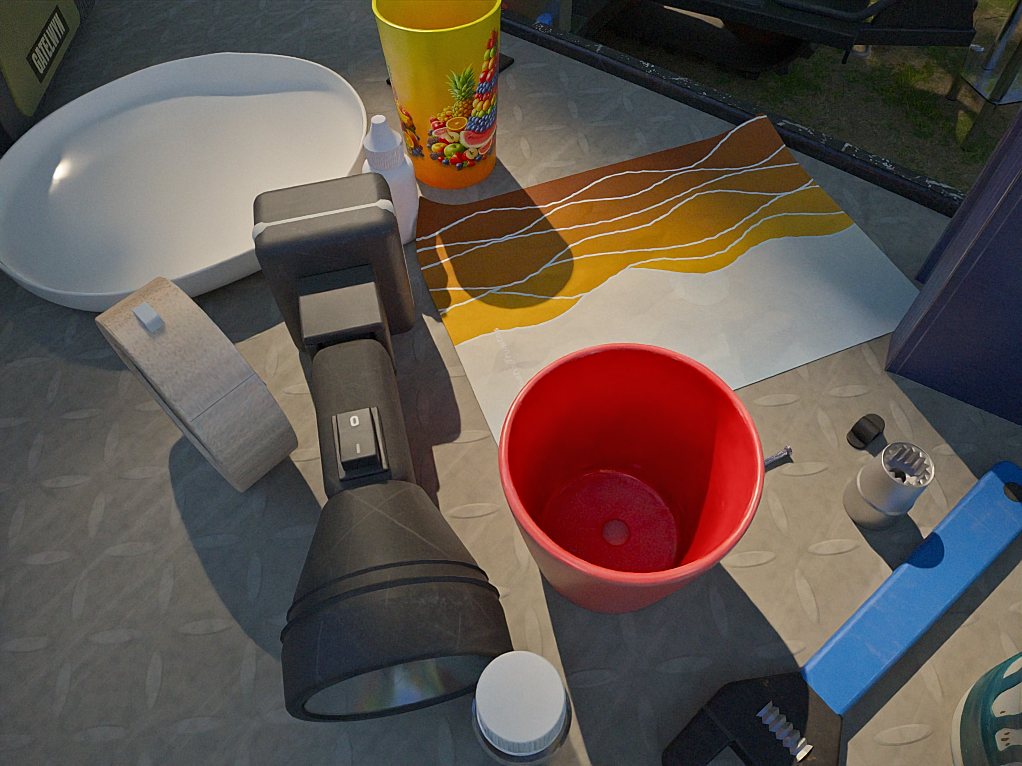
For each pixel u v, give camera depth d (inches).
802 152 20.98
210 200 19.88
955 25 57.42
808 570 13.75
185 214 19.57
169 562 14.09
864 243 18.78
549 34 24.17
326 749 12.10
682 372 12.19
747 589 13.57
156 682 12.76
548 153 21.16
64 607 13.57
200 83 22.65
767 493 14.72
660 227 19.23
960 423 15.57
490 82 18.04
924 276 17.77
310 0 26.88
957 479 14.79
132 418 16.07
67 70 24.63
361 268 14.82
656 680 12.66
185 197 19.98
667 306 17.63
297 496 14.89
